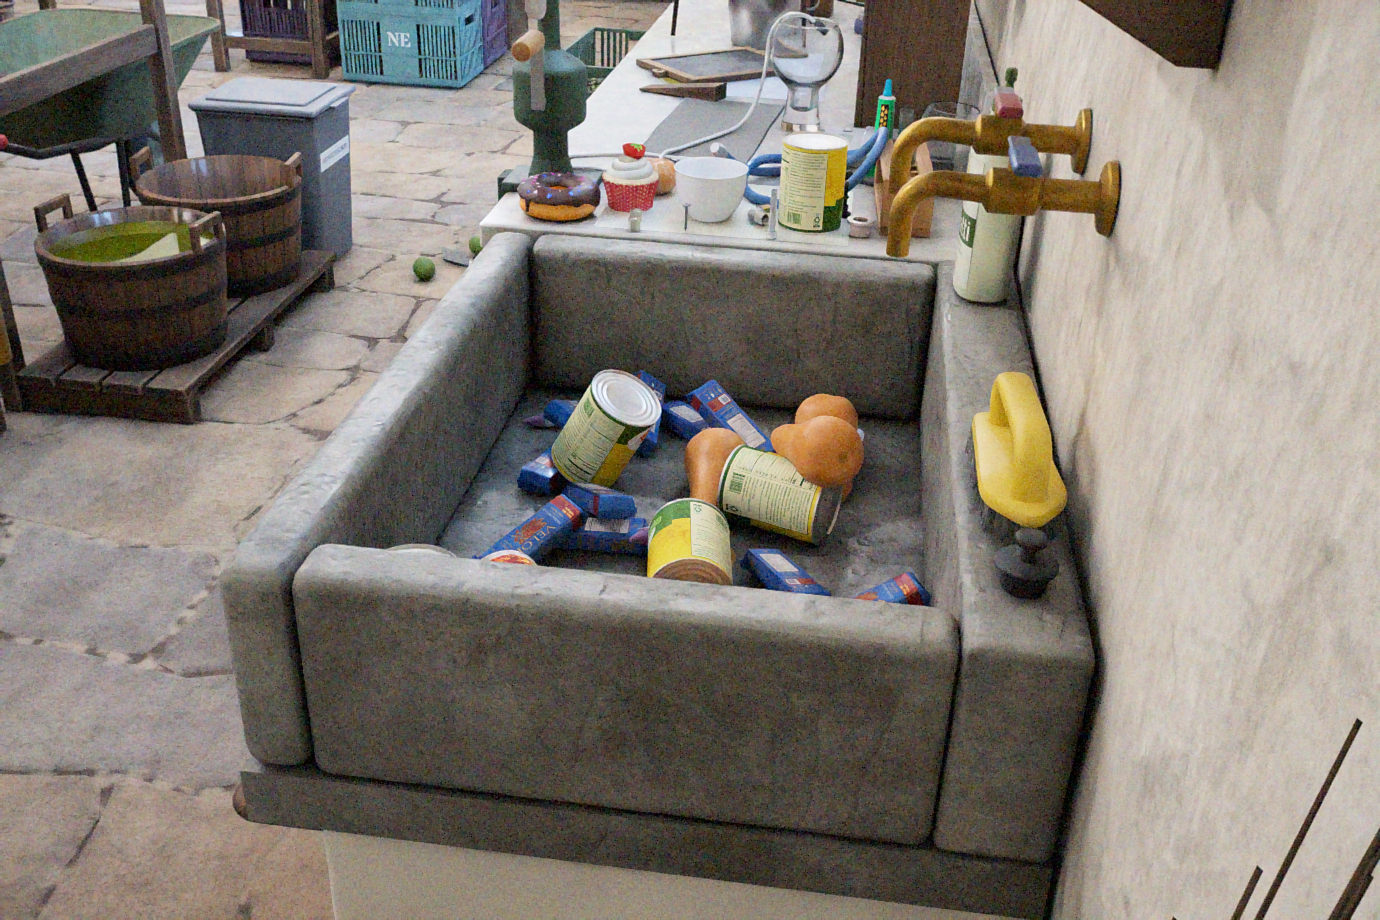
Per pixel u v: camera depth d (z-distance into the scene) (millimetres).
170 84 3470
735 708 897
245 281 3334
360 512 1032
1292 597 529
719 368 1524
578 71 1590
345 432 1079
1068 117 1220
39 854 1832
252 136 3590
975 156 1310
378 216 4239
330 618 906
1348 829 453
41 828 1874
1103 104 1047
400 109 5416
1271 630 549
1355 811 449
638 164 1577
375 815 990
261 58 6041
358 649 916
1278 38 616
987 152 1116
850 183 1597
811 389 1521
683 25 2628
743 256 1476
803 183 1518
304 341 3370
